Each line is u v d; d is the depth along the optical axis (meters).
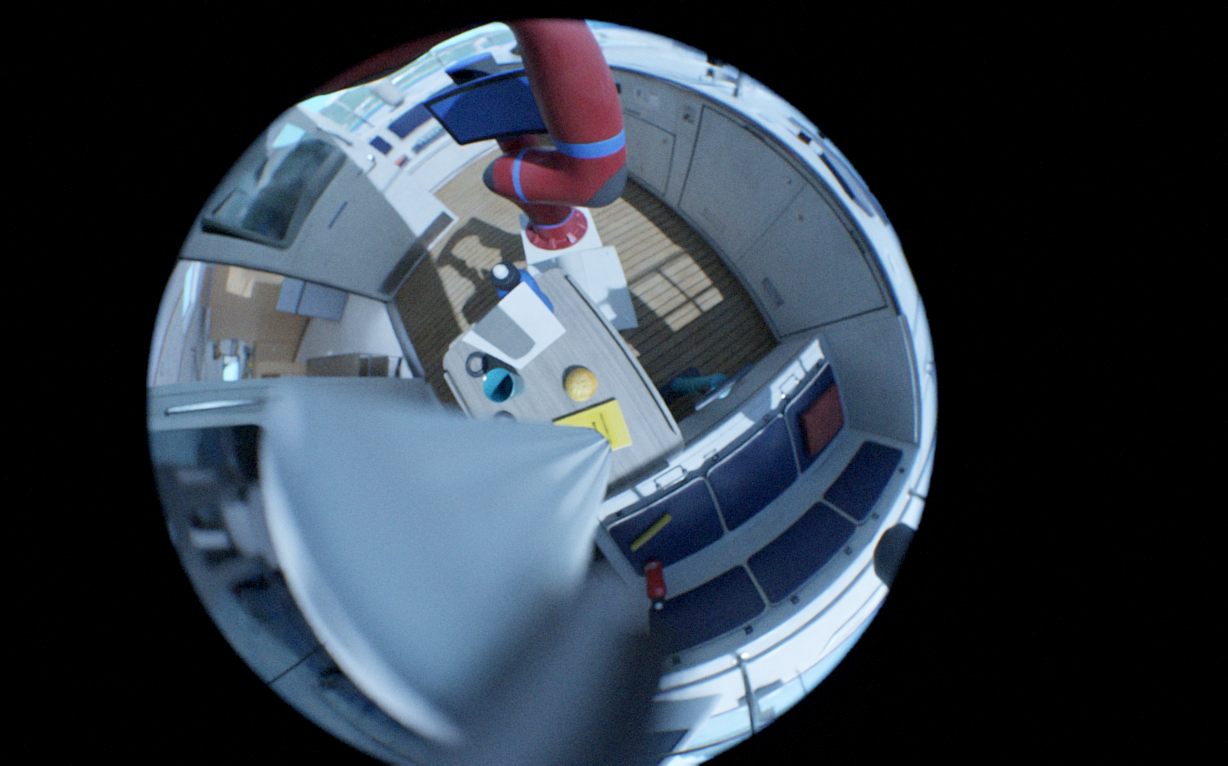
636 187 0.988
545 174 0.256
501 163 0.259
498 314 0.382
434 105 0.118
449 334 1.428
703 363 1.028
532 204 0.427
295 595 0.229
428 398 1.464
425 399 1.431
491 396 0.515
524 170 0.258
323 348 2.043
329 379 0.810
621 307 1.115
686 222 0.940
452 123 0.179
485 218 1.294
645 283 1.074
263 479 0.341
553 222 0.509
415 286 1.498
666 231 0.988
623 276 1.092
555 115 0.111
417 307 1.499
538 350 0.547
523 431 0.062
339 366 1.227
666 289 1.044
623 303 1.110
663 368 1.096
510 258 1.270
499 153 1.205
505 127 0.199
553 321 0.480
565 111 0.101
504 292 0.373
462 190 1.331
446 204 1.381
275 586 0.186
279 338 1.905
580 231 0.577
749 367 0.530
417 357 1.528
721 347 0.987
